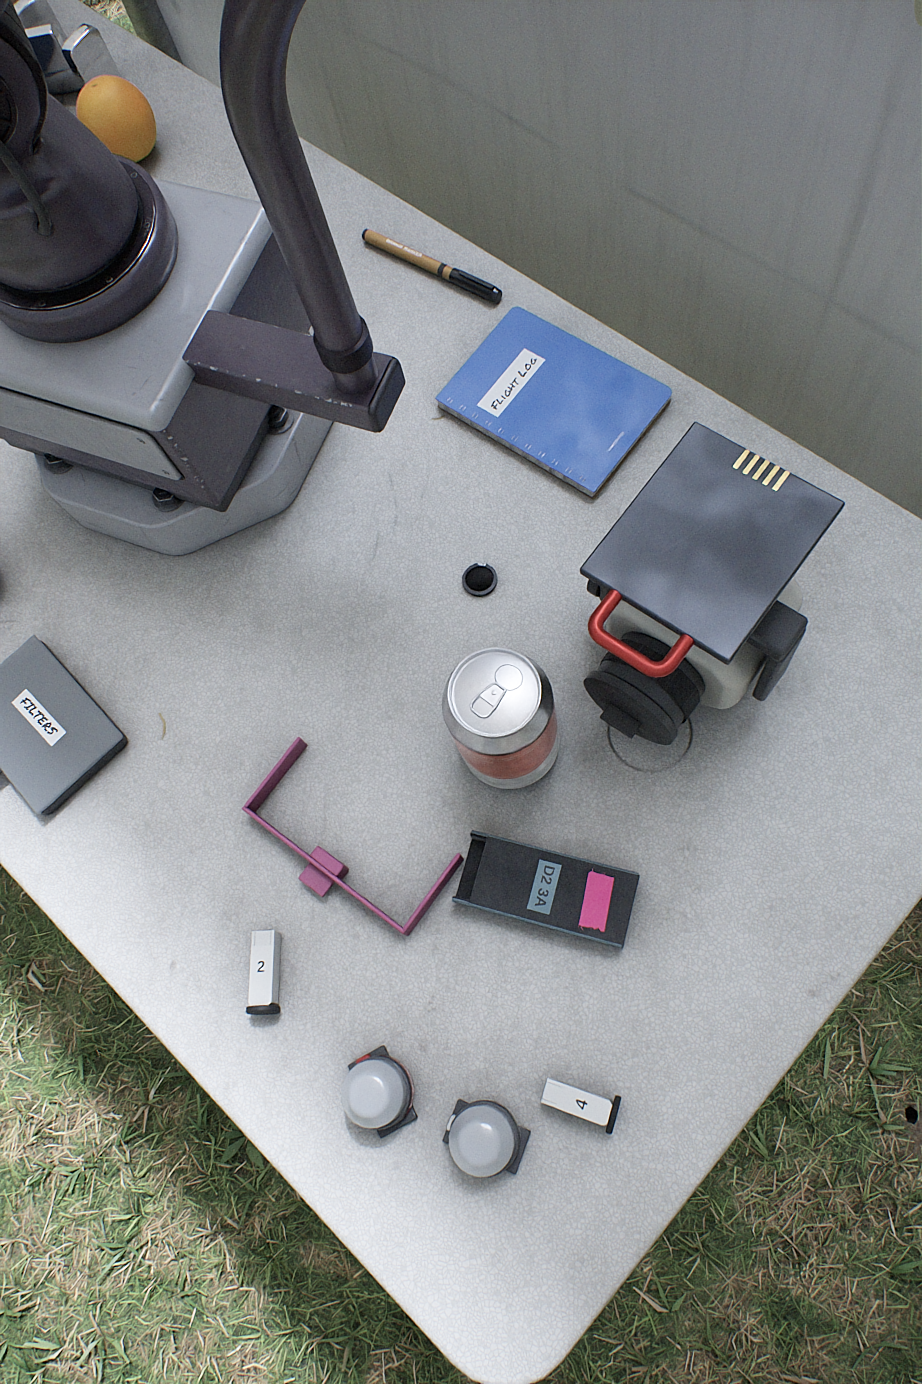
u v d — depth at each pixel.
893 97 0.631
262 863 0.665
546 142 0.899
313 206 0.445
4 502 0.793
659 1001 0.602
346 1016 0.625
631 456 0.726
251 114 0.393
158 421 0.585
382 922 0.641
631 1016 0.601
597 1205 0.570
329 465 0.761
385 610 0.714
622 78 0.777
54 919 0.675
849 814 0.622
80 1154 1.337
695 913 0.615
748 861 0.621
